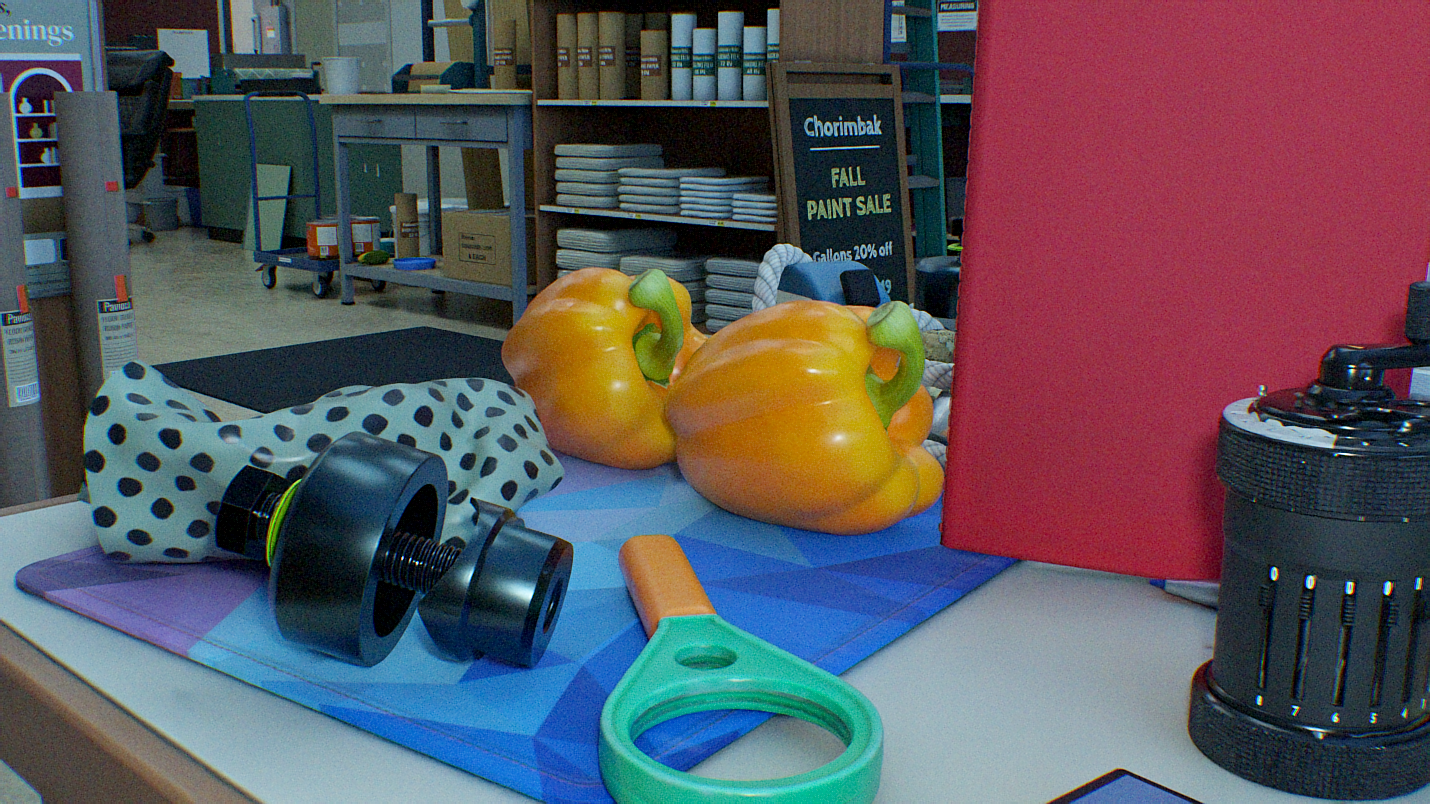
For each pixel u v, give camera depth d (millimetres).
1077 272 410
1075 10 395
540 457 425
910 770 305
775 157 4198
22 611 396
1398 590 284
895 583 413
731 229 5153
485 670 350
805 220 4266
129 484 389
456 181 9909
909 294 4650
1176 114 391
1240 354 399
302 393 4259
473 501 349
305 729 324
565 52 4981
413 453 344
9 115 2538
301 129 7845
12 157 2552
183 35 12071
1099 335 411
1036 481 427
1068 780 301
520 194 5160
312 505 326
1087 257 408
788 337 430
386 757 311
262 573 420
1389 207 378
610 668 352
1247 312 396
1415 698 293
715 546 447
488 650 334
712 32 4525
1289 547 288
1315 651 289
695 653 339
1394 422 281
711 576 419
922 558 435
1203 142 390
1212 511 411
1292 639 291
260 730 323
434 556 344
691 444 463
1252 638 299
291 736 320
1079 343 414
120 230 2723
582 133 5230
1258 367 398
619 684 311
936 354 629
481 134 5223
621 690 309
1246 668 301
